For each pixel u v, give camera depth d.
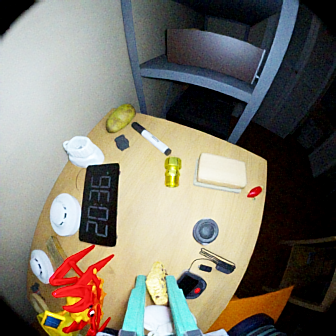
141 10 0.175
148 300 0.135
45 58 0.087
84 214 0.181
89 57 0.188
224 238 0.190
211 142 0.286
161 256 0.179
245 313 0.124
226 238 0.190
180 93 0.875
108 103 0.352
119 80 0.339
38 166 0.189
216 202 0.222
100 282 0.124
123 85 0.370
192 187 0.237
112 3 0.089
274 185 1.059
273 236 0.815
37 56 0.066
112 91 0.339
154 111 0.697
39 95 0.128
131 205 0.221
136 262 0.173
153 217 0.212
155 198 0.228
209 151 0.274
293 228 0.807
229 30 0.590
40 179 0.201
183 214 0.214
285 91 0.833
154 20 0.257
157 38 0.354
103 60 0.233
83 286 0.067
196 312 0.118
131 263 0.171
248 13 0.175
